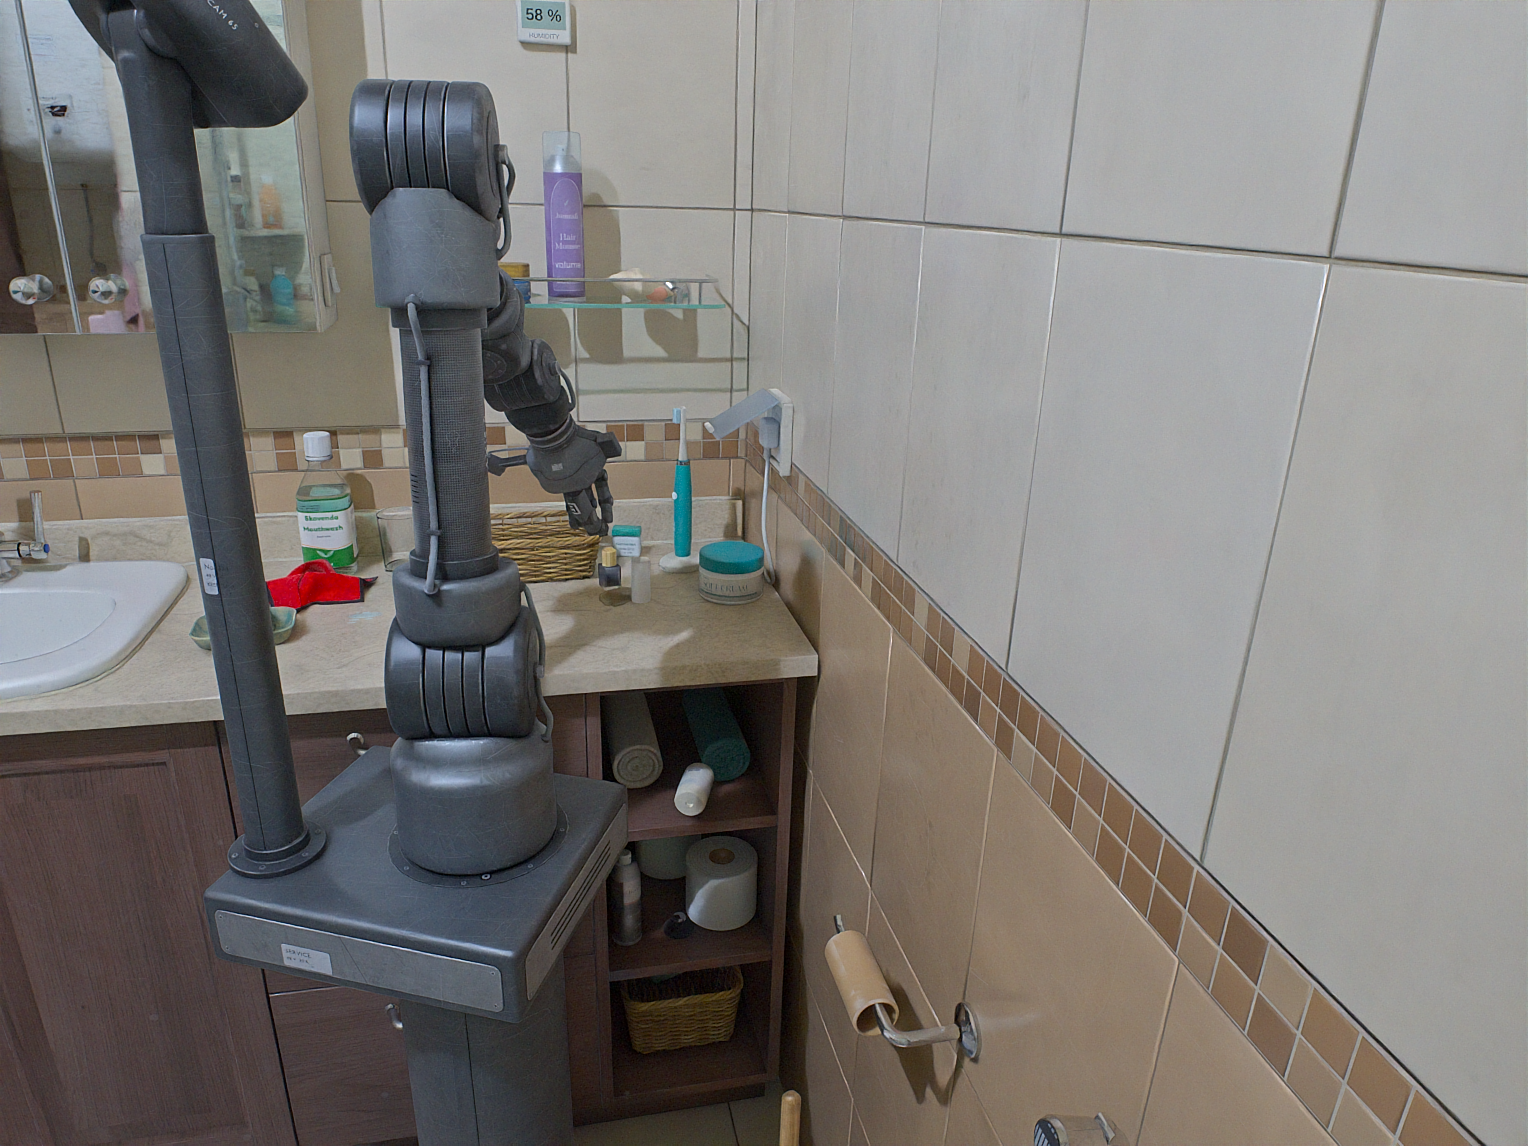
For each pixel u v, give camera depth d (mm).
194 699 1157
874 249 1049
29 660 1186
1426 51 400
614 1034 1660
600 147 1505
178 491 1541
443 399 834
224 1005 1334
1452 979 412
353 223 1467
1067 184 678
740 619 1423
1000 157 765
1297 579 489
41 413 1460
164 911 1269
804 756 1443
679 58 1486
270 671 903
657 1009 1576
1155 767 613
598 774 1337
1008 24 741
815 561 1333
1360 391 445
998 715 822
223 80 735
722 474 1728
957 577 887
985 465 821
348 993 1370
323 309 1395
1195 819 577
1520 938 381
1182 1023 597
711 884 1521
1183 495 573
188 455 814
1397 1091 442
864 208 1072
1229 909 552
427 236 782
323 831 999
